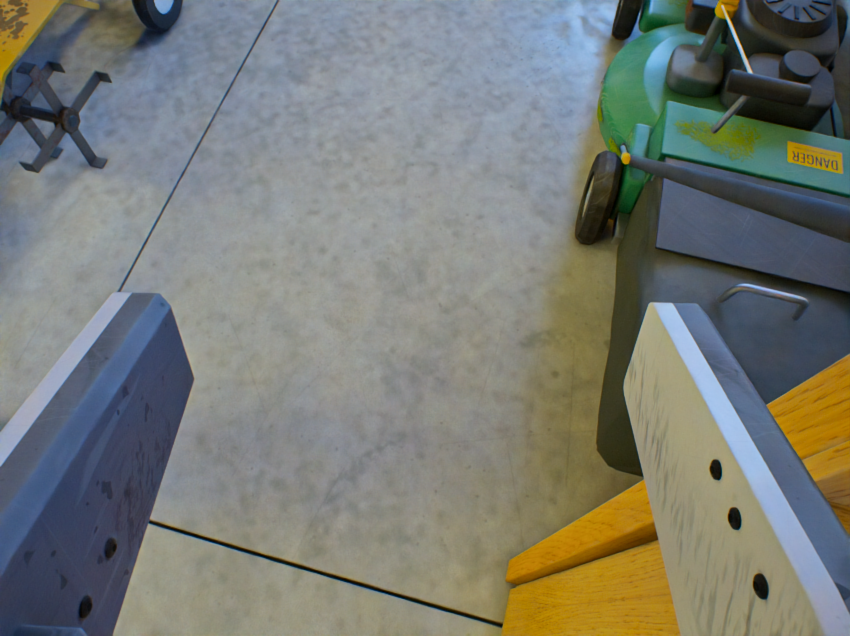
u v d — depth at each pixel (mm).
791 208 471
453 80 1608
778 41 1176
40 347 1268
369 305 1323
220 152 1493
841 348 965
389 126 1537
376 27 1688
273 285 1340
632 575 482
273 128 1528
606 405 1057
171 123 1530
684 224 1060
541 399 1240
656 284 1021
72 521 71
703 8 1332
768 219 1069
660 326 93
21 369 1247
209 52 1637
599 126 1473
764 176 1116
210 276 1347
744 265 1027
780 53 1183
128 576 85
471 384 1251
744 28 1197
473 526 1134
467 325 1307
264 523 1129
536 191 1460
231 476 1164
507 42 1672
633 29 1704
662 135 1155
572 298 1340
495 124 1546
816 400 270
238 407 1222
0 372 1243
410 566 1102
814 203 443
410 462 1182
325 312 1314
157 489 94
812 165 1126
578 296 1342
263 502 1145
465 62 1636
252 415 1216
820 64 1188
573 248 1394
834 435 250
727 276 1026
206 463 1174
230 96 1571
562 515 1145
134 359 86
